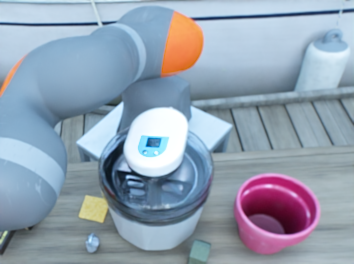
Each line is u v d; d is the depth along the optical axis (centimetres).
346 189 78.2
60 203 91.3
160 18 83.0
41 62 57.6
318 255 71.2
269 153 87.6
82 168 96.6
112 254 80.3
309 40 207.3
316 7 191.2
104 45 55.4
